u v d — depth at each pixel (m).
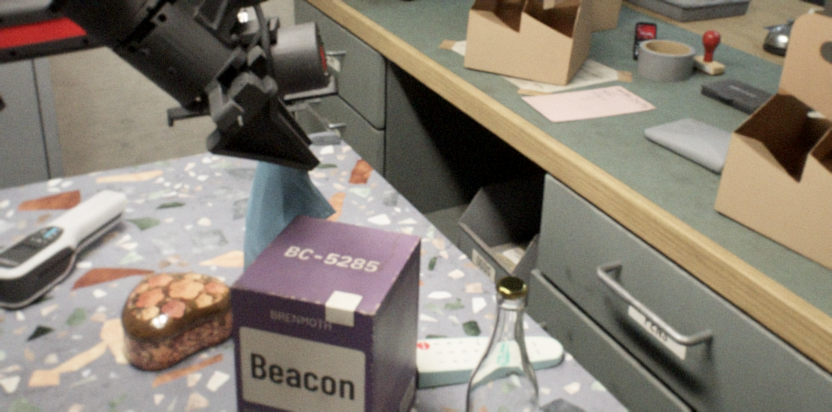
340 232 0.857
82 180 1.376
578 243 1.163
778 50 1.634
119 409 0.903
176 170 1.424
